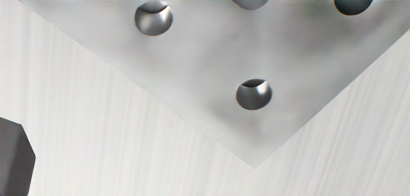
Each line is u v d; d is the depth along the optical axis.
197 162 0.158
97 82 0.148
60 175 0.163
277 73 0.138
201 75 0.140
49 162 0.161
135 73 0.140
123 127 0.154
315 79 0.138
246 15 0.132
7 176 0.081
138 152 0.158
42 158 0.160
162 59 0.138
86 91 0.149
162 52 0.137
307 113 0.143
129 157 0.158
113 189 0.164
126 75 0.141
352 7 0.131
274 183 0.160
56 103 0.152
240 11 0.131
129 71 0.140
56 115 0.153
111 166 0.160
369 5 0.129
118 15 0.133
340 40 0.133
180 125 0.153
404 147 0.152
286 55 0.136
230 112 0.144
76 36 0.137
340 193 0.160
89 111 0.152
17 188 0.082
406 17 0.129
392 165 0.155
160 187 0.163
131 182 0.162
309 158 0.155
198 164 0.158
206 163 0.158
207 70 0.139
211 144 0.155
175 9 0.132
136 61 0.139
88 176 0.162
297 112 0.143
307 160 0.156
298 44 0.134
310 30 0.132
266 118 0.144
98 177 0.162
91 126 0.154
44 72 0.148
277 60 0.136
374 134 0.150
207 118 0.145
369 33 0.132
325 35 0.133
